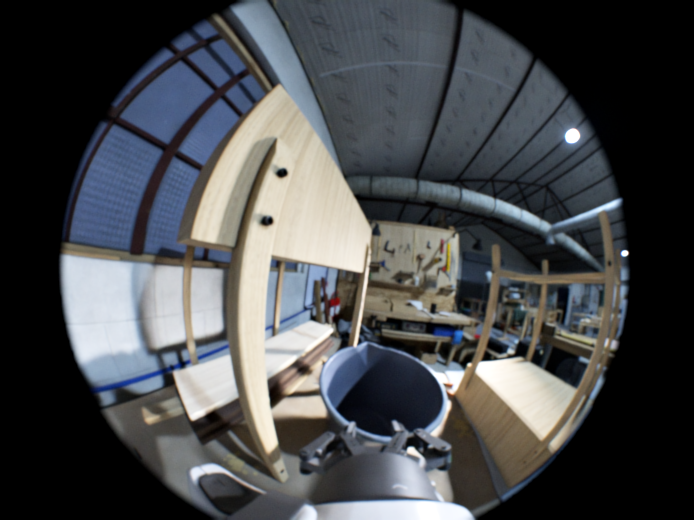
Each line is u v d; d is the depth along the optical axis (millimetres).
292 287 1211
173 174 237
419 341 2234
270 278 905
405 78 585
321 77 605
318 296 1616
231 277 78
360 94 840
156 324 203
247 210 79
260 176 79
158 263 249
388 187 2058
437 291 2244
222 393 143
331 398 287
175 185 265
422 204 2436
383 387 344
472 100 565
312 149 131
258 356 85
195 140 257
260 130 67
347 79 653
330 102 920
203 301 429
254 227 78
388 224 2592
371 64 473
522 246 4499
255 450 89
